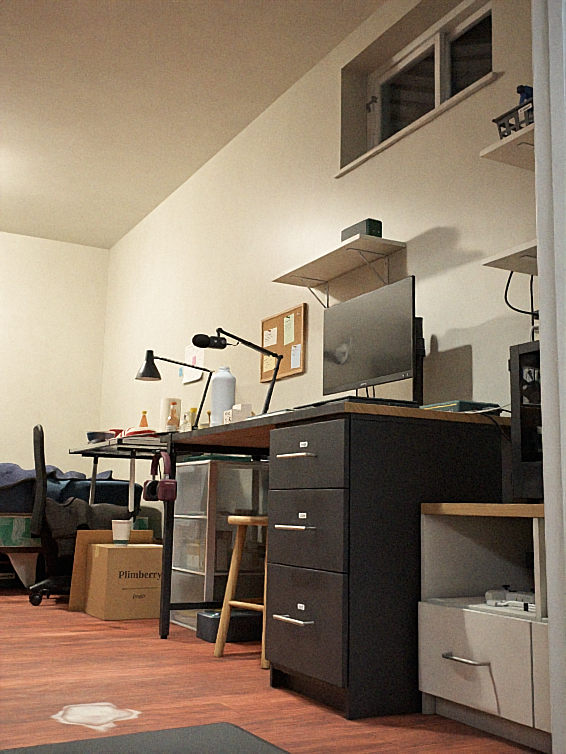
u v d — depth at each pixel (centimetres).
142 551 361.0
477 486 220.3
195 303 472.3
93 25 343.5
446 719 196.1
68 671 242.8
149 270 551.2
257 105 408.1
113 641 297.2
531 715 168.7
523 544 221.5
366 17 333.7
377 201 315.5
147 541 393.5
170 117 422.7
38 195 533.9
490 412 236.3
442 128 284.0
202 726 182.5
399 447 210.0
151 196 531.1
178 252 504.9
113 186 515.8
